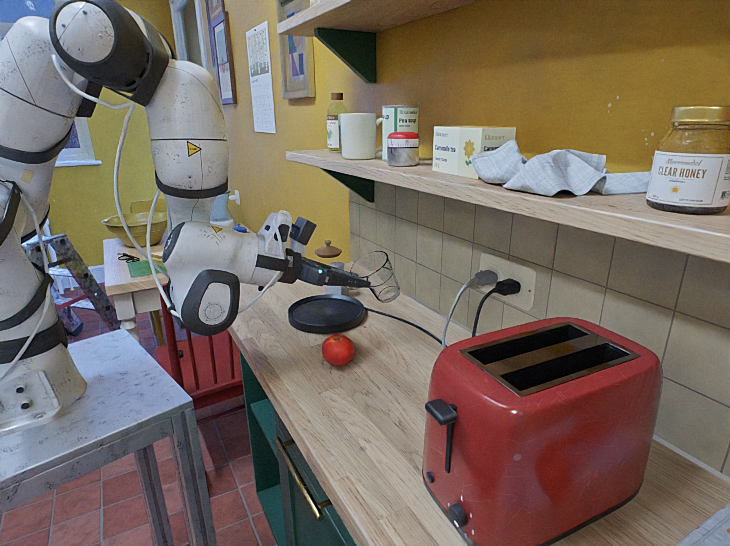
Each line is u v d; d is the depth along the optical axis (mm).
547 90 731
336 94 1118
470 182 654
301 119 1642
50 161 678
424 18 960
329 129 1142
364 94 1228
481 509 470
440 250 1039
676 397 627
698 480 589
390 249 1234
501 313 900
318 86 1470
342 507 569
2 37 3290
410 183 747
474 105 878
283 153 1872
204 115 644
